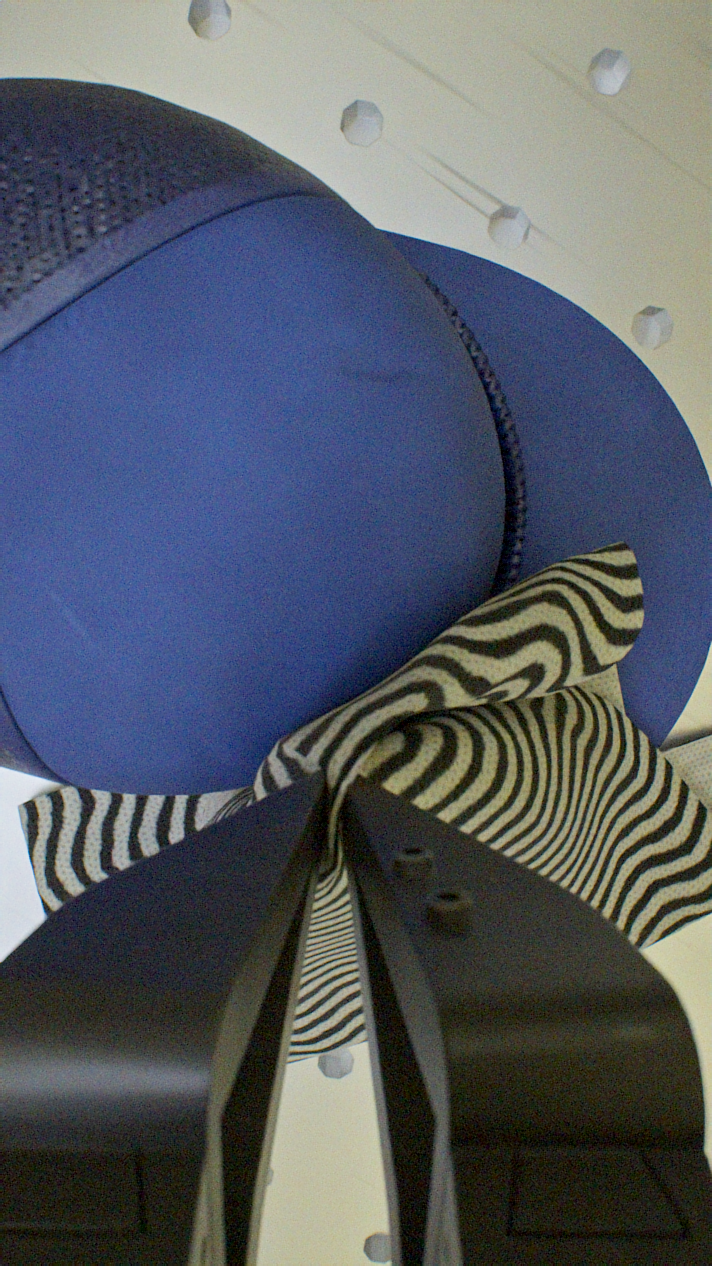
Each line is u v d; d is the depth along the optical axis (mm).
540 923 83
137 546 163
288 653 171
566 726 228
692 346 272
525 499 263
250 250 162
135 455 161
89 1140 65
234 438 160
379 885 100
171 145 167
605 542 271
